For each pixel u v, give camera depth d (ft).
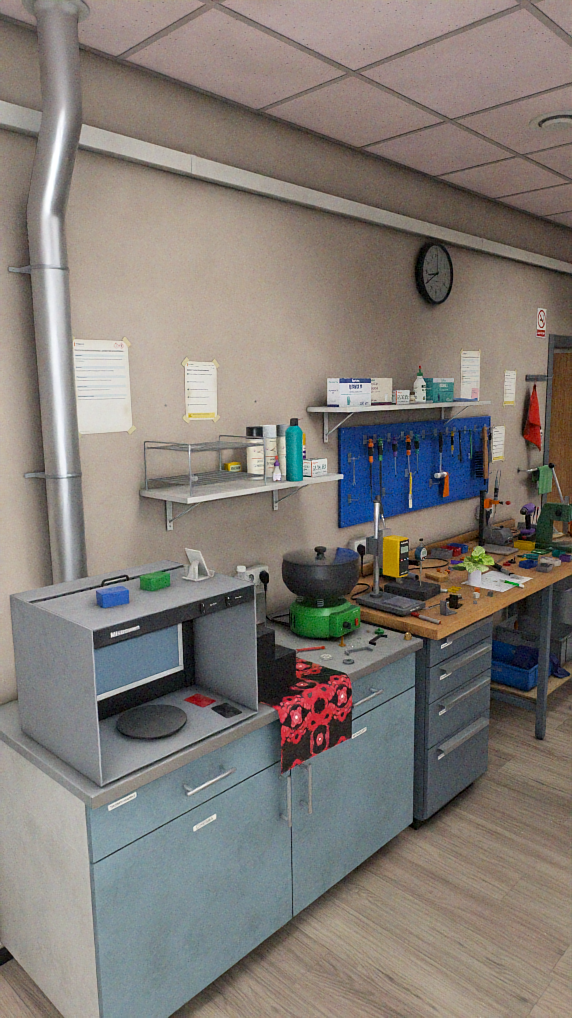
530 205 13.304
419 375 11.090
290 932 7.719
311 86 7.899
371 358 10.791
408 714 8.787
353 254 10.228
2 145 6.480
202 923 6.543
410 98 8.264
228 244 8.527
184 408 8.306
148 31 6.639
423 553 9.924
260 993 6.948
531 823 9.578
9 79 6.463
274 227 9.045
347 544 10.844
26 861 6.511
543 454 15.624
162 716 6.525
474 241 12.348
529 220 14.007
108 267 7.393
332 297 9.995
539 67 7.499
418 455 11.917
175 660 7.180
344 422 10.481
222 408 8.731
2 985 7.079
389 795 8.664
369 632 8.939
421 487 12.088
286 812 7.260
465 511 13.376
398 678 8.534
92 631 5.305
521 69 7.541
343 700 7.512
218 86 7.869
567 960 7.298
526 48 7.070
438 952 7.422
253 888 7.011
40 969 6.617
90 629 5.305
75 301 7.164
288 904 7.444
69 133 6.270
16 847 6.635
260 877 7.071
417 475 11.959
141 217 7.617
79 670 5.505
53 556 7.010
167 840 6.125
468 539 13.415
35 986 7.062
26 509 7.018
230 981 7.092
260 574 9.303
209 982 6.694
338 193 9.857
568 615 14.754
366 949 7.473
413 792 9.319
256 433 8.620
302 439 8.530
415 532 12.195
